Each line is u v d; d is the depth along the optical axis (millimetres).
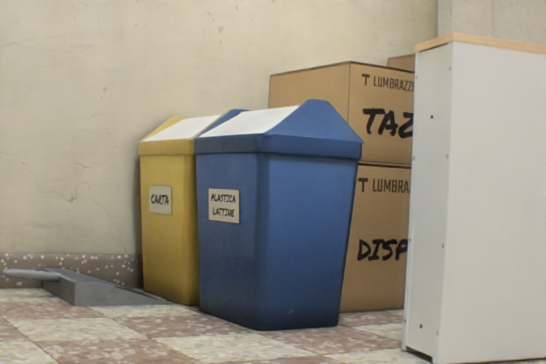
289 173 1432
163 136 1825
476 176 1188
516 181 1208
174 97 1976
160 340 1293
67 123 1838
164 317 1524
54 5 1813
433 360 1187
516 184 1208
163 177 1768
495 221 1198
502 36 1623
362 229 1708
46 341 1216
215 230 1556
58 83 1824
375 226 1726
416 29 2368
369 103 1755
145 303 1667
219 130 1603
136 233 1932
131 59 1915
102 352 1169
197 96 2007
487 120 1193
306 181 1452
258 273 1425
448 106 1185
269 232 1421
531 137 1215
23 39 1778
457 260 1180
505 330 1206
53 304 1589
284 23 2132
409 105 1814
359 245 1705
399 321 1600
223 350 1241
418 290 1254
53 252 1827
